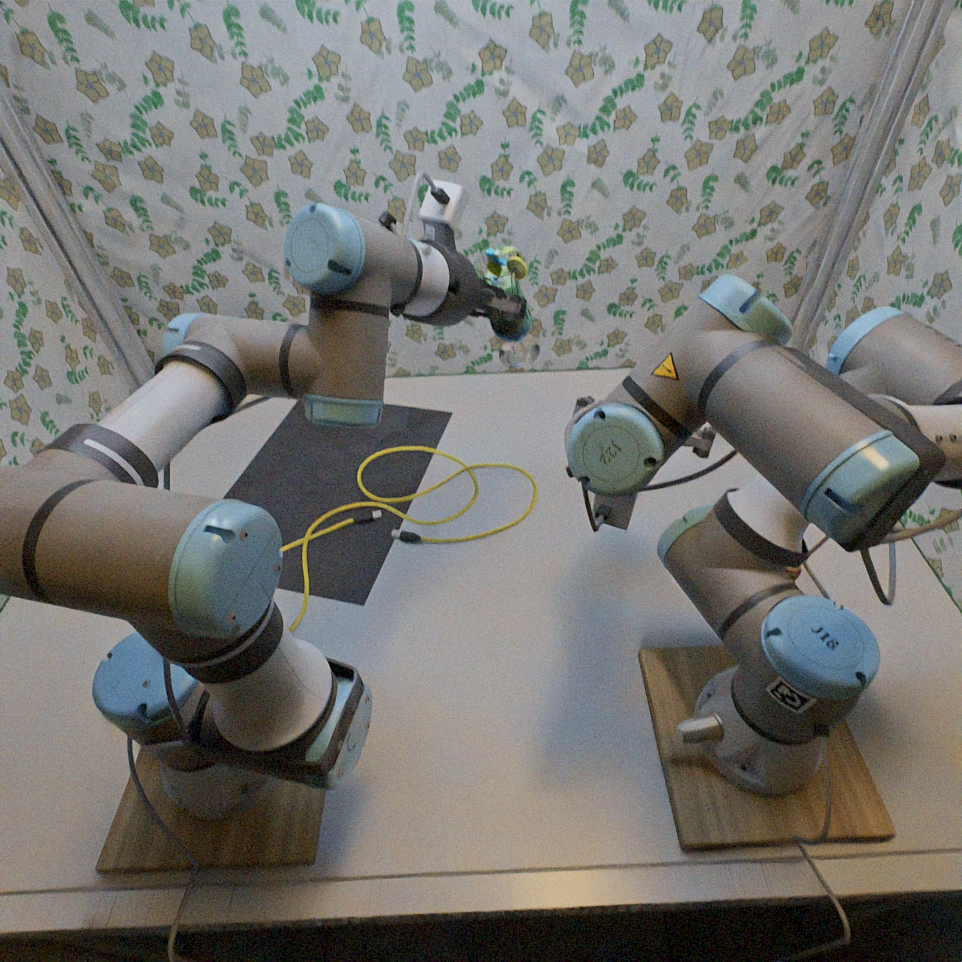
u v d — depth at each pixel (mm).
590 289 1027
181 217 915
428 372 1140
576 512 891
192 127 828
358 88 802
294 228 431
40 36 749
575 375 1138
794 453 311
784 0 751
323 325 448
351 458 986
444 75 795
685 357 375
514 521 874
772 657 497
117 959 1123
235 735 431
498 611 773
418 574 817
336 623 765
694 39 777
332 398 455
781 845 580
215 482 953
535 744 653
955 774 622
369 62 781
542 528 871
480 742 655
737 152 878
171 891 565
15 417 826
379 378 473
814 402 314
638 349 1120
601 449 387
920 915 1147
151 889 567
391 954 1121
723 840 569
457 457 982
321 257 422
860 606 767
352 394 458
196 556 288
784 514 536
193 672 363
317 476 957
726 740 591
